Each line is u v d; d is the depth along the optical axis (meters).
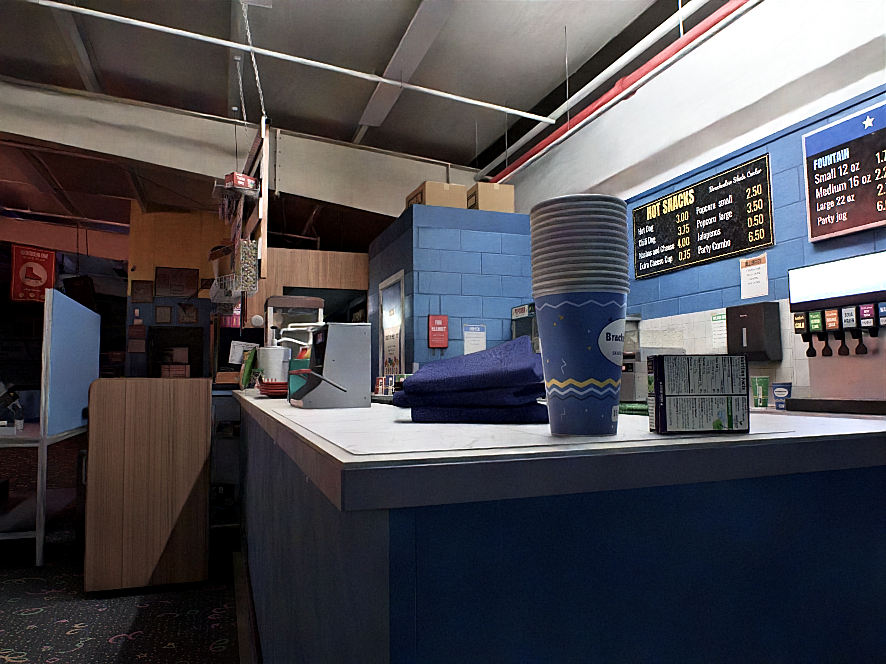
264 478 1.535
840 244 3.162
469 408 0.740
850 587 0.539
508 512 0.431
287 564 0.994
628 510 0.465
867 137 2.981
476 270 5.677
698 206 4.124
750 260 3.718
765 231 3.601
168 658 2.318
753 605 0.499
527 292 5.840
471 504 0.422
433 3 4.504
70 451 9.509
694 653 0.476
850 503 0.546
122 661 2.287
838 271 2.600
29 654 2.333
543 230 0.561
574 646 0.441
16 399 3.852
